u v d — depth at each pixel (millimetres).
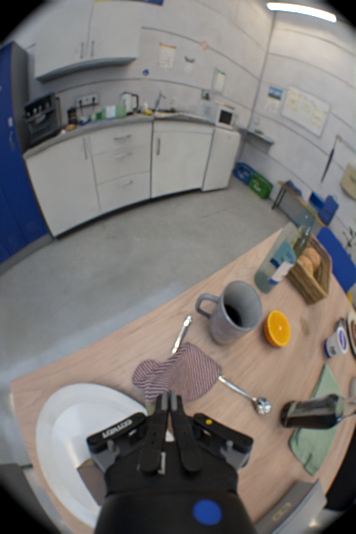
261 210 2190
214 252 1473
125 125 963
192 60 1066
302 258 395
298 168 1848
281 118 1681
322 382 218
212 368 243
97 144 929
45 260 1083
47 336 751
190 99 1507
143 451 54
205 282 358
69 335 816
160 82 1167
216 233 1640
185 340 277
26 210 812
